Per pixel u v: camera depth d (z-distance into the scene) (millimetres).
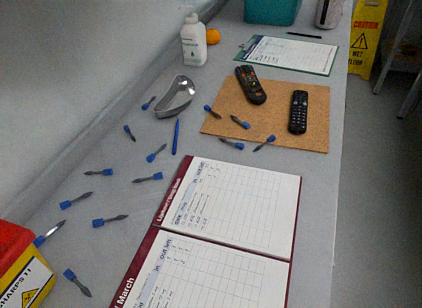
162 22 974
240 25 1216
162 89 895
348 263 1379
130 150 709
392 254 1399
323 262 490
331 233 526
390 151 1878
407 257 1385
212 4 1273
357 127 2058
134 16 824
